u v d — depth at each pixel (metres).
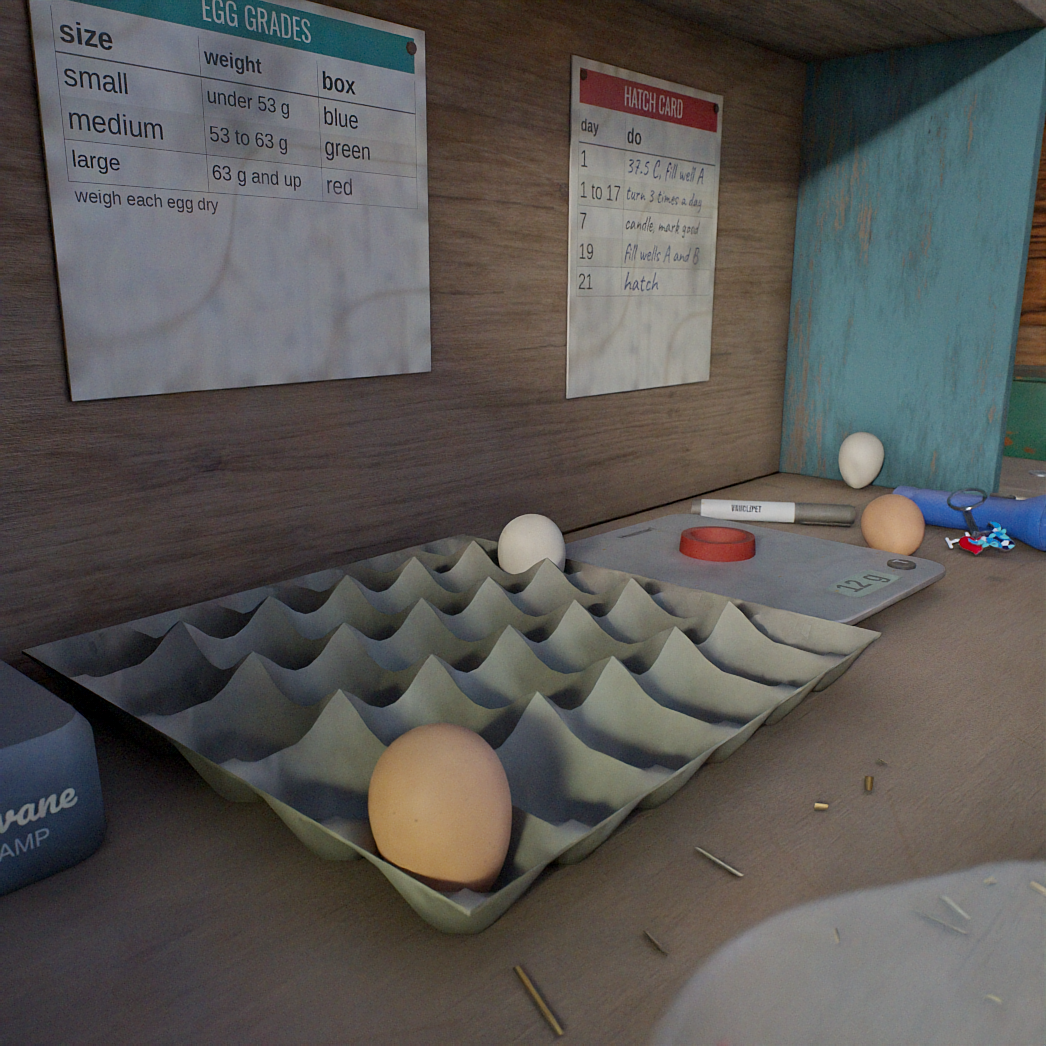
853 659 0.469
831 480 1.007
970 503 0.775
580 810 0.355
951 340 0.906
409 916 0.309
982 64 0.848
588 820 0.351
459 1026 0.263
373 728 0.381
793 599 0.566
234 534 0.559
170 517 0.527
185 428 0.525
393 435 0.636
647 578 0.572
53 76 0.445
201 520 0.542
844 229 0.955
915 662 0.519
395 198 0.602
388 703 0.426
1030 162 0.836
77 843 0.333
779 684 0.419
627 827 0.360
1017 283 0.860
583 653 0.473
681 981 0.280
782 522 0.827
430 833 0.282
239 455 0.553
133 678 0.433
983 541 0.725
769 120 0.919
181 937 0.298
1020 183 0.844
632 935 0.300
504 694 0.436
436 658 0.409
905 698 0.474
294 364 0.567
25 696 0.352
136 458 0.508
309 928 0.303
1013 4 0.748
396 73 0.587
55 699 0.350
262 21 0.517
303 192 0.553
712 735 0.371
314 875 0.330
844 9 0.763
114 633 0.480
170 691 0.439
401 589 0.549
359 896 0.319
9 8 0.430
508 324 0.700
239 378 0.542
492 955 0.291
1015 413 1.136
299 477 0.586
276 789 0.346
